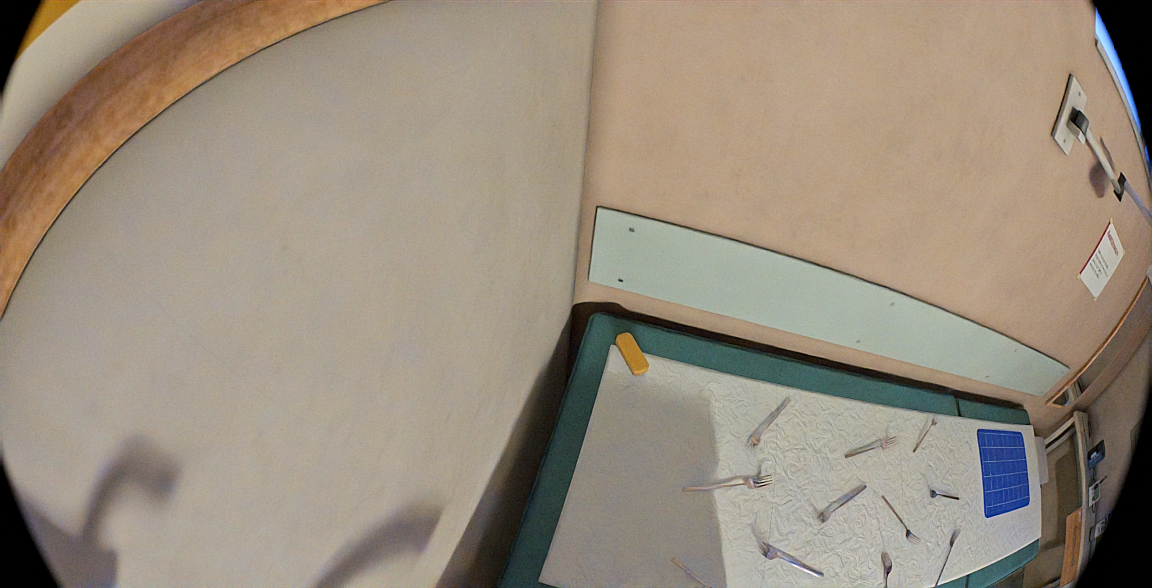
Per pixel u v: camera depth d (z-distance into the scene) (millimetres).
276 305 107
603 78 499
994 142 281
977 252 418
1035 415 567
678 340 790
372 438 185
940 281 502
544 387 784
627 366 744
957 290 493
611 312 887
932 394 660
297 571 114
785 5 334
